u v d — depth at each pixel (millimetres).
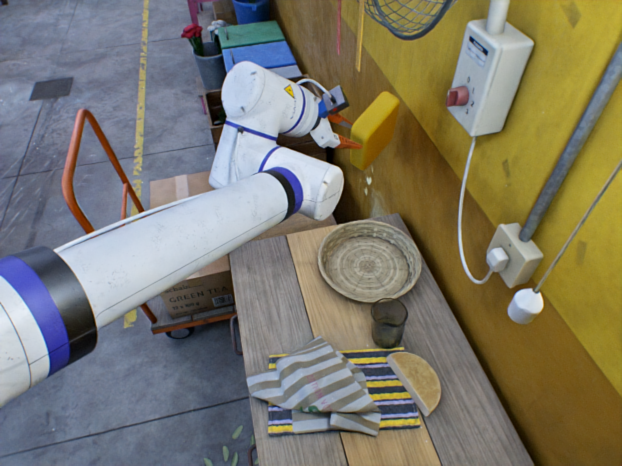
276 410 887
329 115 945
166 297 1615
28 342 328
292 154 735
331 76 1781
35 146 2905
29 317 330
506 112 700
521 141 692
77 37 4067
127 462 1564
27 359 328
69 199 1208
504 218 777
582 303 628
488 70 641
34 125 3079
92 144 2898
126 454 1583
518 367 825
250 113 732
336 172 711
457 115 752
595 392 637
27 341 327
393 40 1104
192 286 1604
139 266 428
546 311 712
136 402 1711
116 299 407
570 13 551
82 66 3666
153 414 1677
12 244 2308
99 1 4678
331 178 699
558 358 704
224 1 3417
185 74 3510
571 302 650
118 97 3301
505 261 729
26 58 3805
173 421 1657
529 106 658
